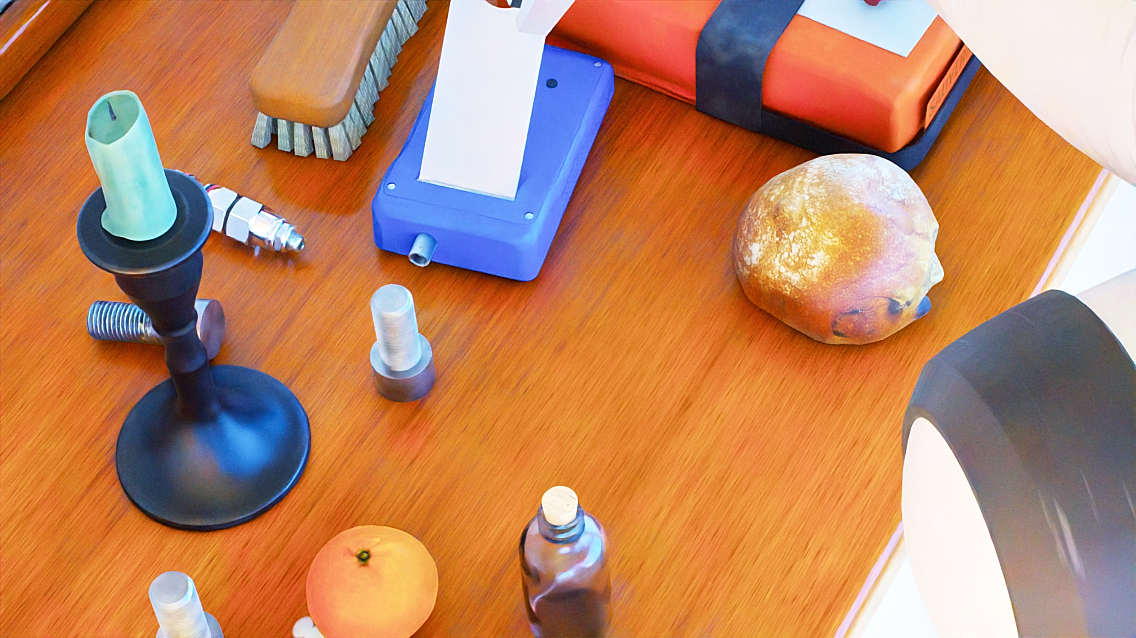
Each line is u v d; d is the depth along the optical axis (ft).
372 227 4.048
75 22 4.375
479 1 3.902
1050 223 3.975
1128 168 1.710
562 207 4.000
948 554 1.642
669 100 4.183
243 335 3.927
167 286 3.354
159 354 3.913
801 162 4.082
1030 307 1.683
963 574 1.631
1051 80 1.738
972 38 1.865
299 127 4.108
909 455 1.716
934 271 3.802
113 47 4.332
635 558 3.634
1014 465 1.579
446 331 3.909
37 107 4.255
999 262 3.932
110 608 3.631
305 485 3.745
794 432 3.755
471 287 3.960
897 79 3.932
